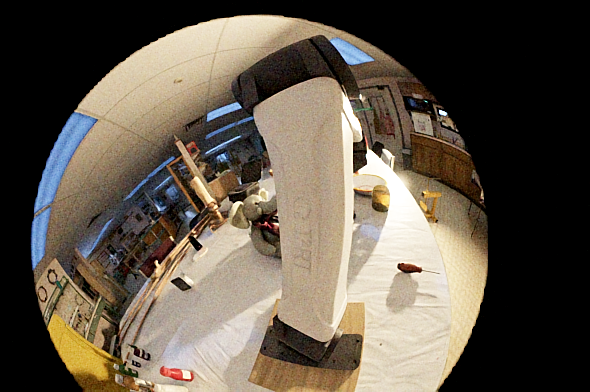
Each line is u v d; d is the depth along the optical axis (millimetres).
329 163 54
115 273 3988
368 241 324
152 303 546
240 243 603
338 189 58
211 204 798
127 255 3589
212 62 440
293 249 88
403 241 254
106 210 2190
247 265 481
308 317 99
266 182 1198
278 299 319
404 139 1247
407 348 100
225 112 2186
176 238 3996
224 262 552
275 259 445
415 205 290
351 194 77
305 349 115
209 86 917
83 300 909
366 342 166
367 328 185
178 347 318
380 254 277
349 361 145
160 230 3777
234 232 711
